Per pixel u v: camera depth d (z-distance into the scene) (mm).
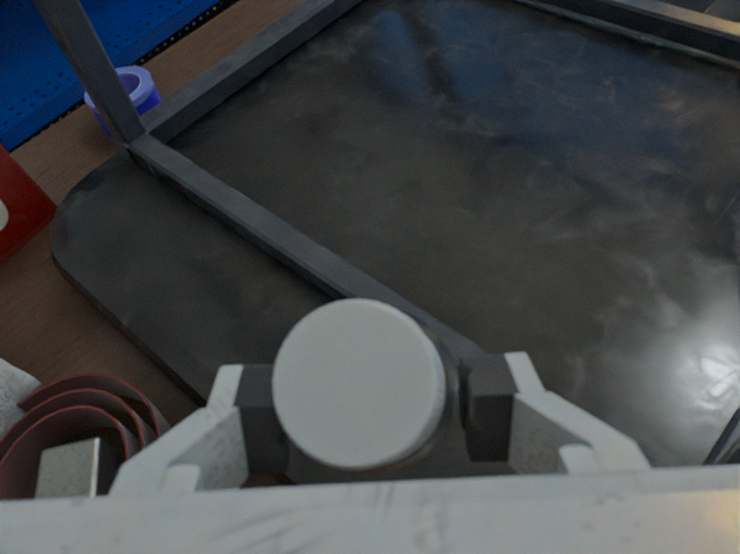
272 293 352
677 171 364
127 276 374
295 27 479
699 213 344
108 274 377
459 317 326
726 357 293
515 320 320
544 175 377
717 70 411
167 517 88
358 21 504
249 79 470
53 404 340
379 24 497
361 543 83
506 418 129
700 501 88
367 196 386
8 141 1002
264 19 583
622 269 329
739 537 83
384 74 457
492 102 423
